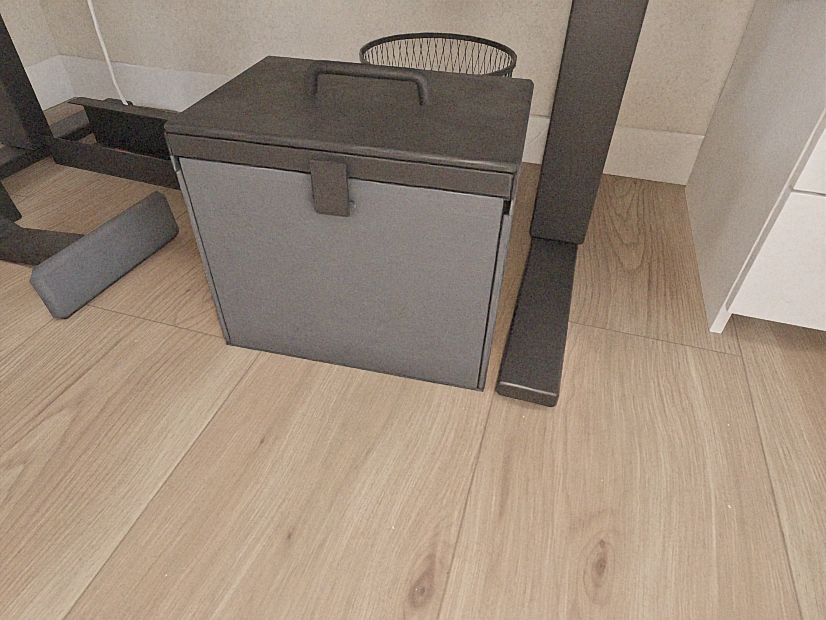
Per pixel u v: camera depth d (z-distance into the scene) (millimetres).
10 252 817
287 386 657
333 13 1083
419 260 549
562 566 498
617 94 687
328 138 494
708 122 1009
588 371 687
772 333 749
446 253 536
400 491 553
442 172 481
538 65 1033
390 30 1072
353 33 1096
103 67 1307
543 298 737
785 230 613
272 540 511
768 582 490
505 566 497
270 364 685
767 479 572
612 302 794
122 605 465
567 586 484
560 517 535
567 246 836
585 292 811
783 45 697
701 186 947
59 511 529
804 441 610
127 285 801
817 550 514
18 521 520
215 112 536
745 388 670
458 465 578
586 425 621
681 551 511
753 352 719
